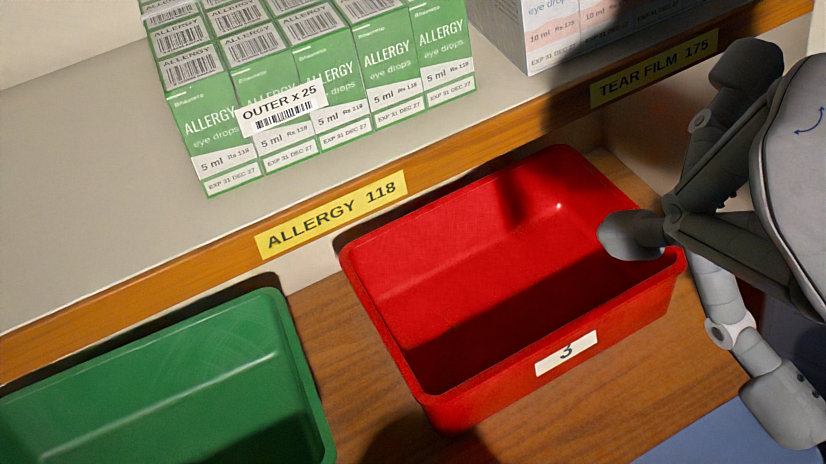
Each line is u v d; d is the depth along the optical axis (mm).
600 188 633
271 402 586
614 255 377
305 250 656
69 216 383
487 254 665
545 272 640
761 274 235
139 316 350
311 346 623
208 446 566
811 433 275
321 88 369
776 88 238
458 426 532
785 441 279
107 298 339
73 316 335
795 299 219
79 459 575
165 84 346
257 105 360
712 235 267
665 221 298
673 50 418
